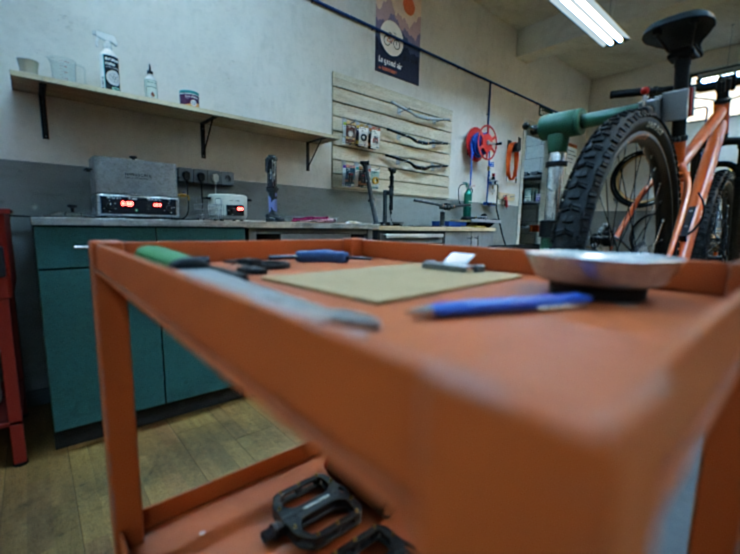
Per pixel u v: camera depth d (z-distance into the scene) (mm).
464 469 59
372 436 81
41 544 1073
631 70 5150
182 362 1718
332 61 2723
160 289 210
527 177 5872
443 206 3186
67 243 1405
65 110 1815
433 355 158
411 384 71
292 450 634
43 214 1807
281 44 2465
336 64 2748
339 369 88
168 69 2071
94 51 1860
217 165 2295
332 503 526
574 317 230
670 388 60
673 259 296
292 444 1581
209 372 1803
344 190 2921
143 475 1371
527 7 3739
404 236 2611
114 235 1497
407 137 3180
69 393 1461
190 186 2211
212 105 2237
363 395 83
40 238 1355
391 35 3015
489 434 55
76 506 1218
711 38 4274
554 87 4855
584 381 57
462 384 58
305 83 2607
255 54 2365
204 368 1785
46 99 1767
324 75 2695
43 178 1792
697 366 96
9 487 1298
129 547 467
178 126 2135
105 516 1178
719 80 1353
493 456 55
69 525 1141
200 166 2233
